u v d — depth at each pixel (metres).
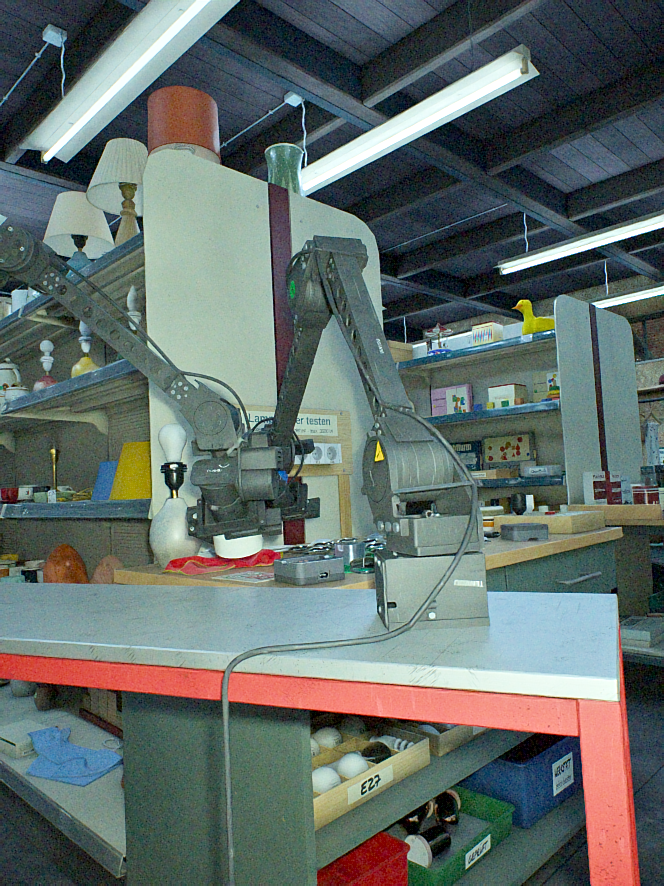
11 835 1.844
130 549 2.336
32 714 2.309
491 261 6.419
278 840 0.977
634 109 3.466
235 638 0.602
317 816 1.041
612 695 0.431
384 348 0.769
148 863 1.249
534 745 1.851
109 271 1.980
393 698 0.493
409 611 0.600
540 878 1.527
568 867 1.564
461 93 2.764
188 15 2.160
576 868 1.558
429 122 2.879
